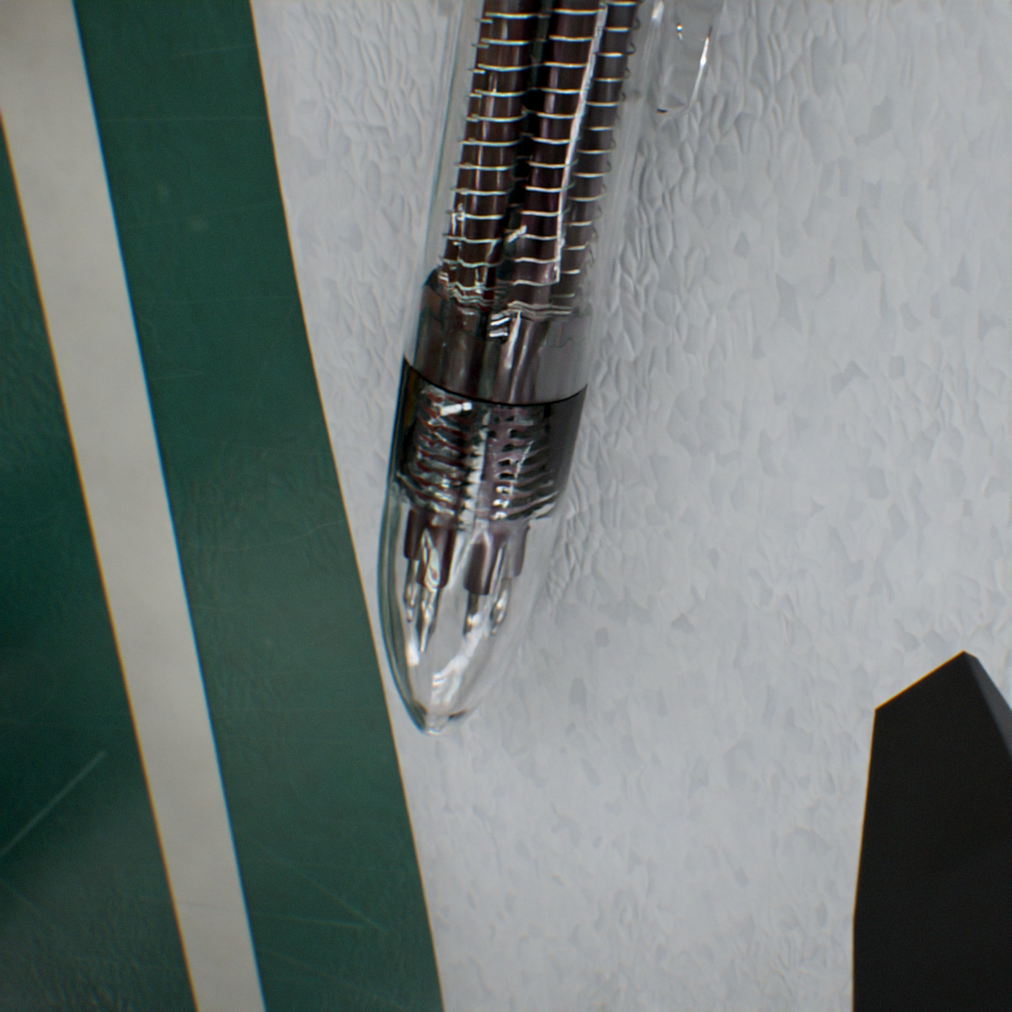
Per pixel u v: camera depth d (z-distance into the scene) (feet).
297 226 0.426
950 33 0.363
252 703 0.531
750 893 0.509
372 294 0.430
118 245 0.454
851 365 0.407
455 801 0.522
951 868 0.265
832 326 0.402
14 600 0.534
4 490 0.512
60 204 0.452
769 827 0.493
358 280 0.429
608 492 0.447
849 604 0.447
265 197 0.436
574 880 0.527
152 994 0.620
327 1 0.397
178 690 0.534
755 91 0.379
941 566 0.433
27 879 0.604
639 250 0.404
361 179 0.415
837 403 0.414
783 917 0.511
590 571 0.463
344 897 0.566
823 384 0.412
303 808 0.549
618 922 0.532
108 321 0.468
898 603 0.443
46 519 0.513
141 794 0.566
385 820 0.542
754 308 0.405
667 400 0.425
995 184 0.375
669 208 0.397
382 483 0.465
